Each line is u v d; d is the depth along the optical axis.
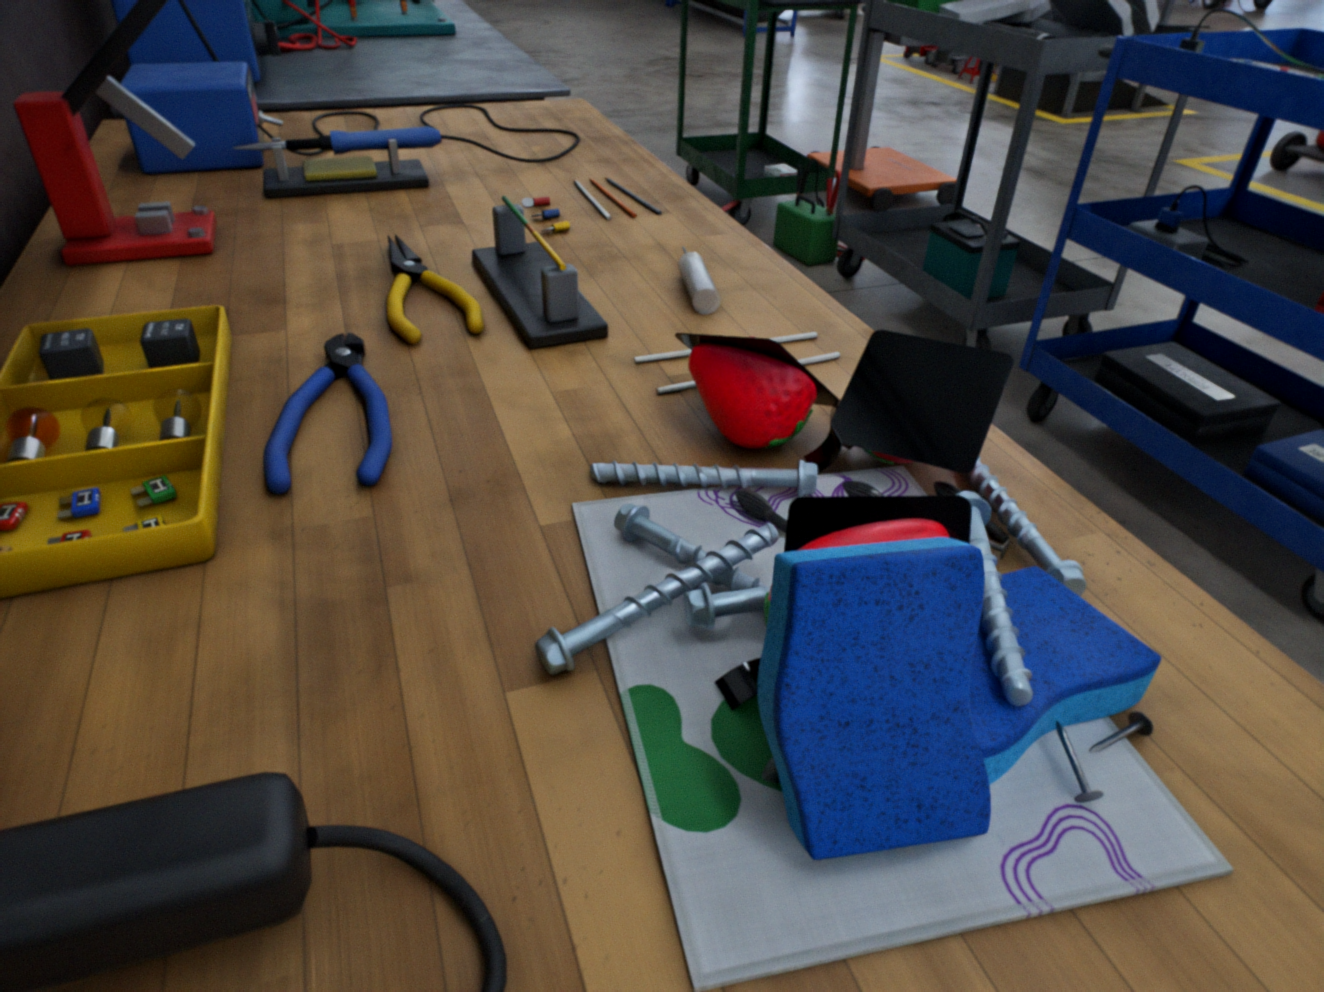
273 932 0.284
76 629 0.391
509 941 0.283
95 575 0.413
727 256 0.781
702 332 0.653
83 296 0.678
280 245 0.777
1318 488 1.772
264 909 0.261
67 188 0.712
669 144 4.550
